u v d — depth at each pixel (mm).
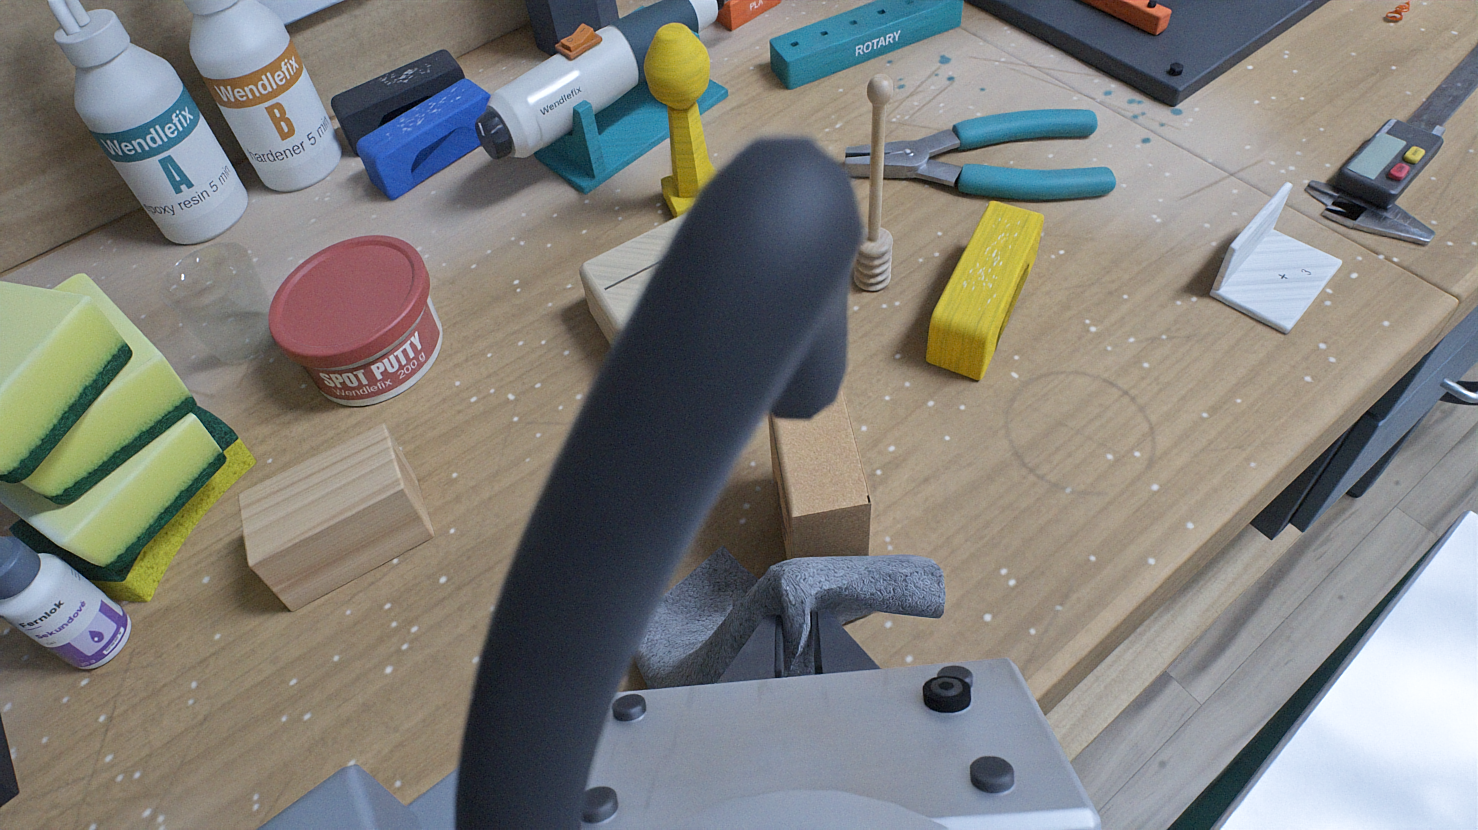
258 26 513
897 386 421
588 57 513
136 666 375
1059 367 416
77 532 349
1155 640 1058
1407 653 323
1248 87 529
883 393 419
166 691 366
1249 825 295
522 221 530
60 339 327
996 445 394
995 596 350
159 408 367
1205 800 546
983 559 361
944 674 142
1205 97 528
